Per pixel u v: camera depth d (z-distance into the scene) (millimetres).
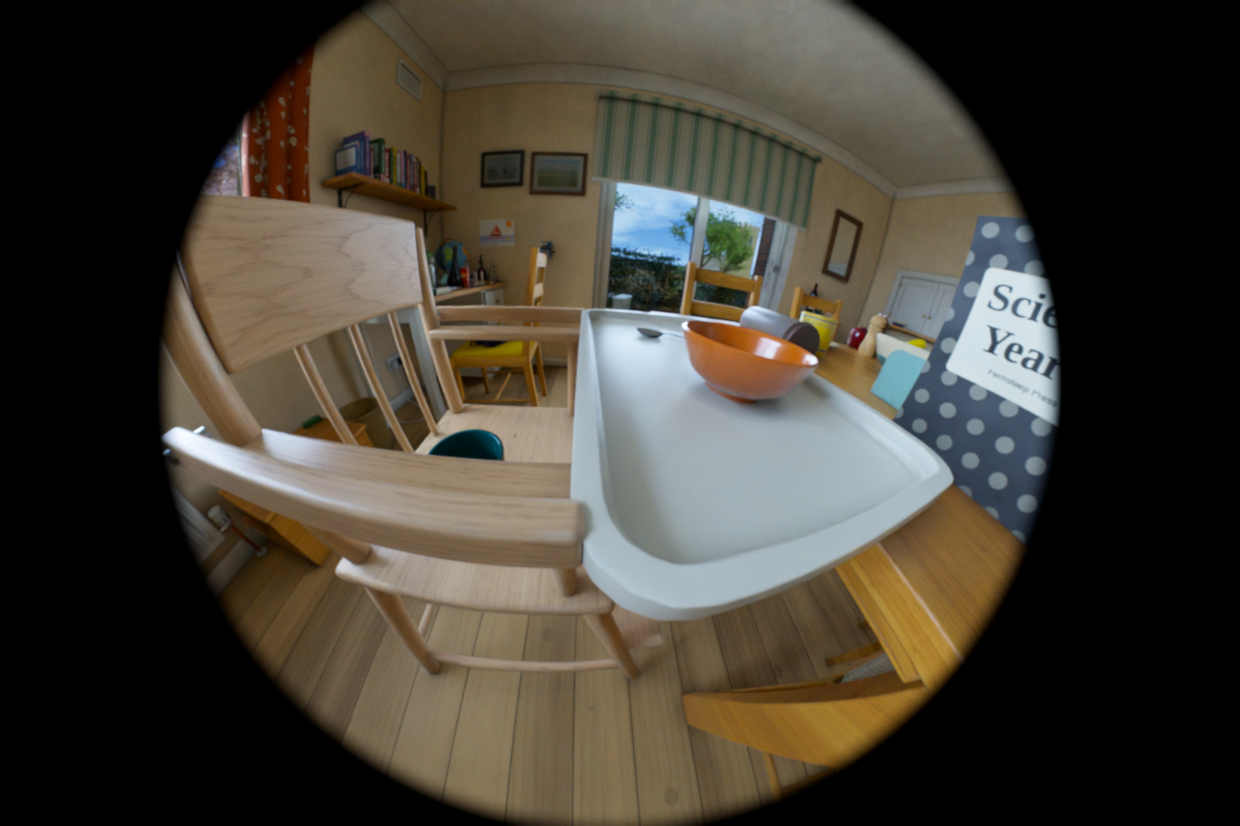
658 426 145
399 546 59
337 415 168
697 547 76
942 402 119
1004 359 68
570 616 512
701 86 1007
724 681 355
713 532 81
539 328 376
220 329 60
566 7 509
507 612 164
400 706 219
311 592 340
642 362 244
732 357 146
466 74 885
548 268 1697
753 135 1193
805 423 160
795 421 162
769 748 106
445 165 1240
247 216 60
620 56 846
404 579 158
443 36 553
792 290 1821
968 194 640
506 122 1146
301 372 619
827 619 442
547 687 345
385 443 917
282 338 109
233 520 288
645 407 164
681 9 484
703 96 1077
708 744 230
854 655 277
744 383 152
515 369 1942
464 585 171
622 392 181
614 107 1125
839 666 313
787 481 106
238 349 74
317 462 87
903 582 57
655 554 73
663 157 1304
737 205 1455
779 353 204
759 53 628
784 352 199
